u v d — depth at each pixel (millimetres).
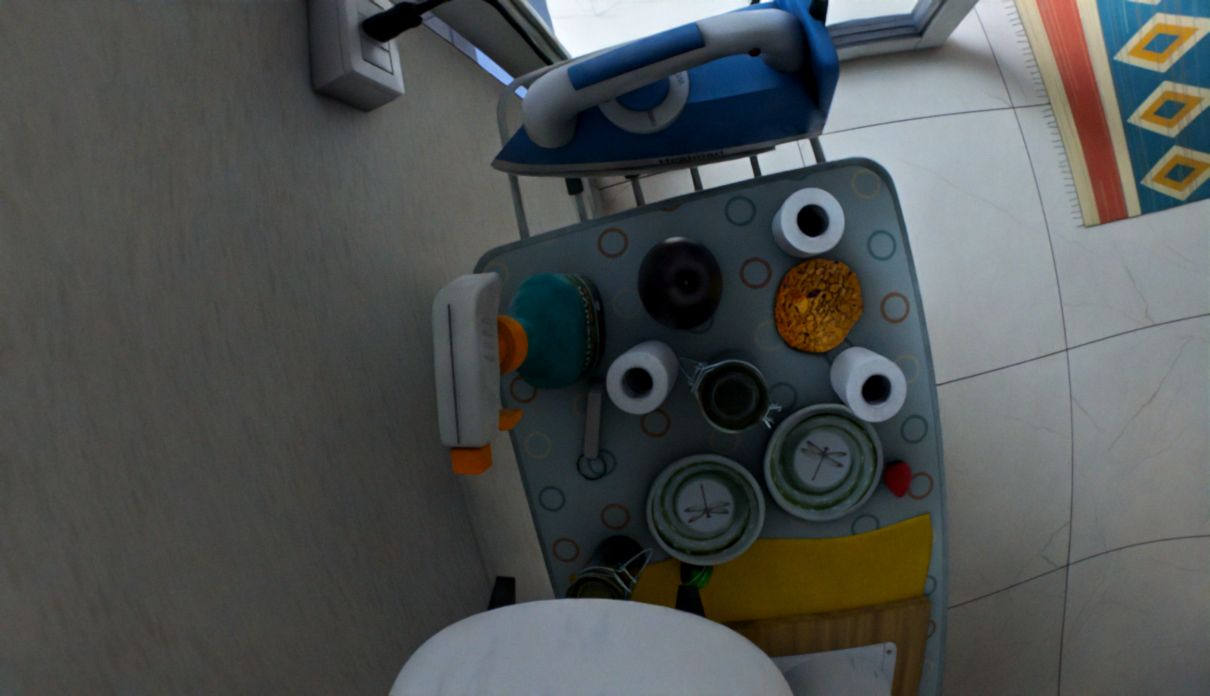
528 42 506
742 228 449
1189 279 976
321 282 370
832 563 464
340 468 352
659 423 486
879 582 456
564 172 482
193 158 263
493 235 685
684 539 482
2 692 134
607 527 509
